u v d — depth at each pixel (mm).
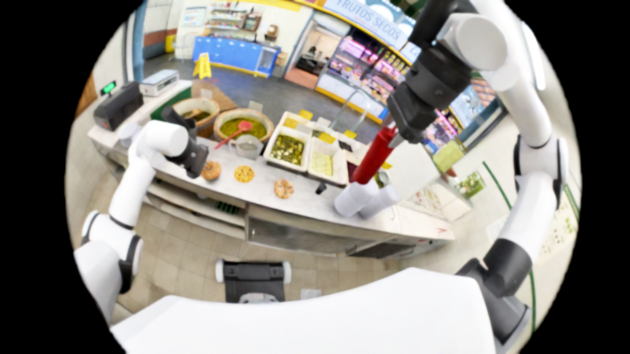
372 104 4499
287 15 2195
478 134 1136
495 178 901
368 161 363
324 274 1331
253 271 923
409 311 52
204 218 1002
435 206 1362
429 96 152
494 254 103
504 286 63
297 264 1282
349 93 4259
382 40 2585
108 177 512
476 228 1008
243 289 825
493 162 939
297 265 1276
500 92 82
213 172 479
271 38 2714
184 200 704
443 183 756
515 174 128
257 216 669
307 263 1329
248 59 2832
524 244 64
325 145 908
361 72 4560
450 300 52
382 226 771
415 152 887
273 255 1232
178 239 861
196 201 748
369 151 352
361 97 4331
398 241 1012
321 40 4699
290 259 1281
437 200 1456
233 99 2214
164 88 528
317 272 1315
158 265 633
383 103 4386
